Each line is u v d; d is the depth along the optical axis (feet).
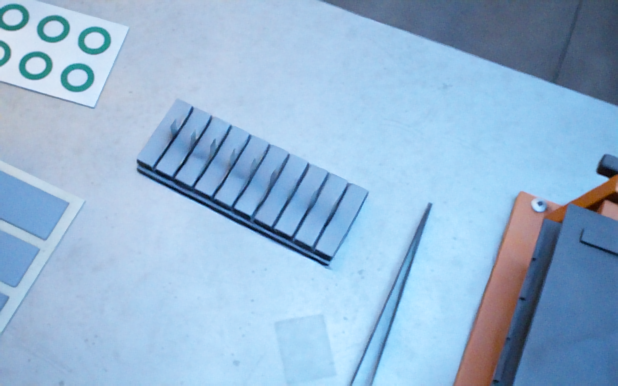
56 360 1.612
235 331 1.645
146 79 1.832
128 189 1.741
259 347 1.636
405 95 1.843
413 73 1.863
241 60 1.858
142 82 1.829
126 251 1.694
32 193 1.722
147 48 1.859
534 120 1.834
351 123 1.814
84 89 1.812
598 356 1.418
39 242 1.689
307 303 1.671
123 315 1.648
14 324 1.633
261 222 1.697
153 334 1.637
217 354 1.628
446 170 1.784
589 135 1.826
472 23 5.487
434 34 5.447
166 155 1.736
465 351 1.627
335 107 1.826
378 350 1.643
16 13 1.873
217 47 1.867
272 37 1.882
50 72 1.825
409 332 1.658
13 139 1.770
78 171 1.750
